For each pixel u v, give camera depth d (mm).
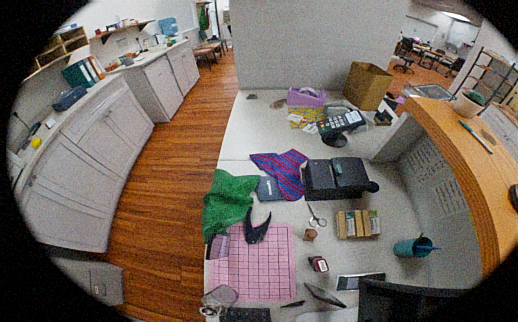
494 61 1066
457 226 296
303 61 859
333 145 692
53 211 484
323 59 843
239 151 670
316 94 877
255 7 563
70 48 655
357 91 828
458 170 263
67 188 641
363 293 234
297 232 460
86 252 746
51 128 574
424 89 2018
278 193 536
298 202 530
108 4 727
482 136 303
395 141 511
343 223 452
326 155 662
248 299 302
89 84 891
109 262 749
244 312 259
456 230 294
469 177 233
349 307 272
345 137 725
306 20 632
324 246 427
